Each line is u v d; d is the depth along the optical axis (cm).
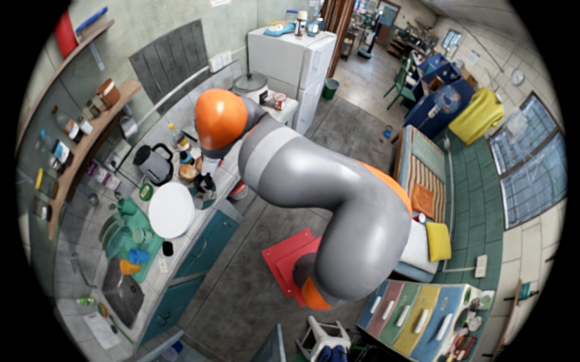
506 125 41.5
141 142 64.7
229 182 80.7
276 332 93.0
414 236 99.9
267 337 99.7
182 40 53.2
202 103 28.3
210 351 80.8
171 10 35.0
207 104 28.0
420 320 50.9
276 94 98.1
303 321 111.0
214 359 76.0
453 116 155.0
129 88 36.0
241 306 112.3
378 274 14.9
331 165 24.2
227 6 58.9
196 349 77.9
